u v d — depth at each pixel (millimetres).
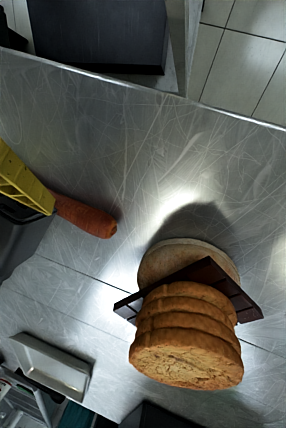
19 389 1221
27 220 93
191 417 397
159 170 138
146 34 554
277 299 168
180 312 103
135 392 418
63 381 553
